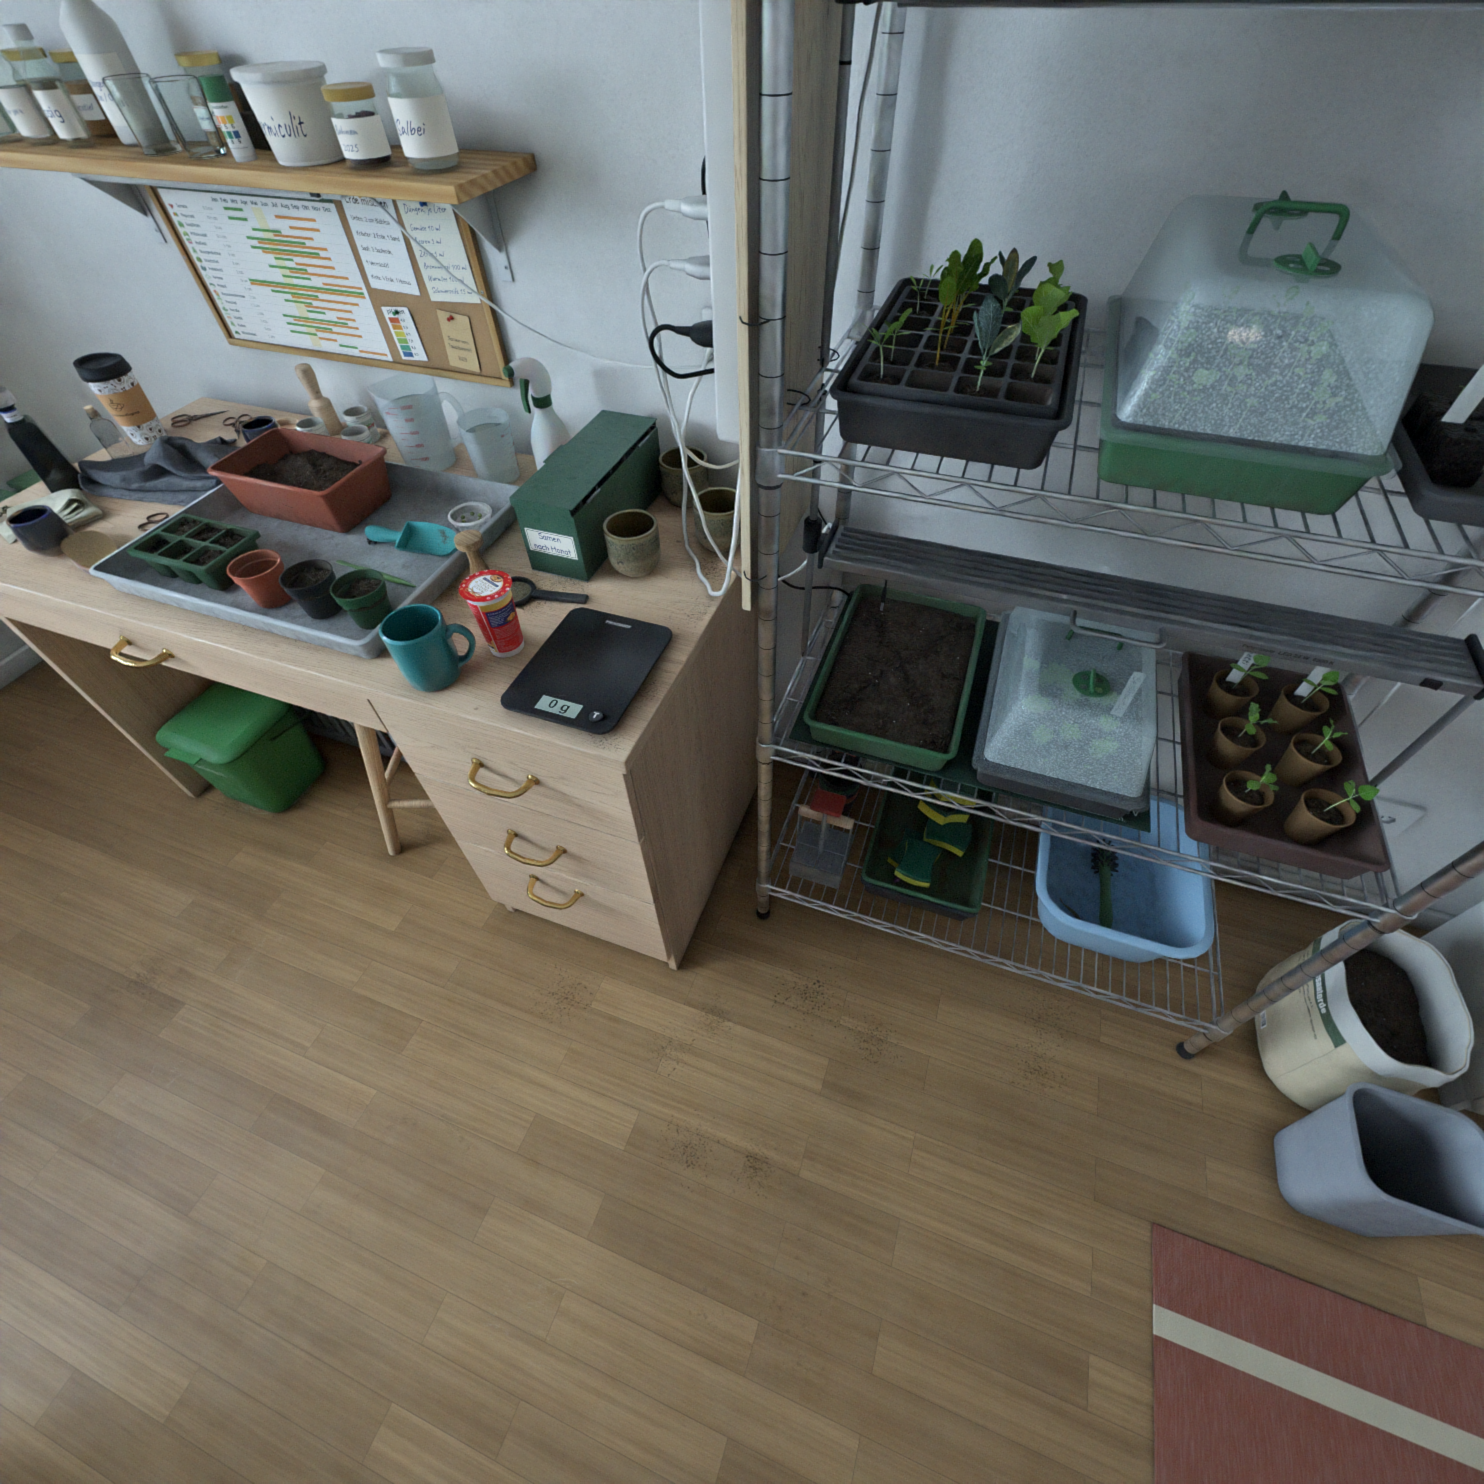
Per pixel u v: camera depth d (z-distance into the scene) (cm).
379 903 159.1
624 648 99.2
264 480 123.9
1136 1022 139.0
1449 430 63.0
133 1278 115.6
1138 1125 127.2
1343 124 73.4
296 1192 123.0
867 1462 100.2
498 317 122.6
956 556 100.0
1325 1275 112.9
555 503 103.1
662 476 121.7
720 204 61.5
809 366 86.6
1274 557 63.2
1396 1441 100.2
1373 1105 111.5
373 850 168.3
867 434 70.9
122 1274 115.9
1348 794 89.6
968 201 88.7
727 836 160.8
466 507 124.3
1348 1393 103.5
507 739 94.3
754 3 49.7
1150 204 83.0
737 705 139.1
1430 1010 119.5
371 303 128.3
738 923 154.3
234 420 151.8
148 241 136.5
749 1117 129.3
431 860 166.2
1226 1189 120.7
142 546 112.3
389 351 134.6
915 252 94.5
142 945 153.6
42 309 160.4
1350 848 93.8
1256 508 102.9
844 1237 117.3
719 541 113.3
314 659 101.6
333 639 97.9
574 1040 138.8
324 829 172.5
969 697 114.4
